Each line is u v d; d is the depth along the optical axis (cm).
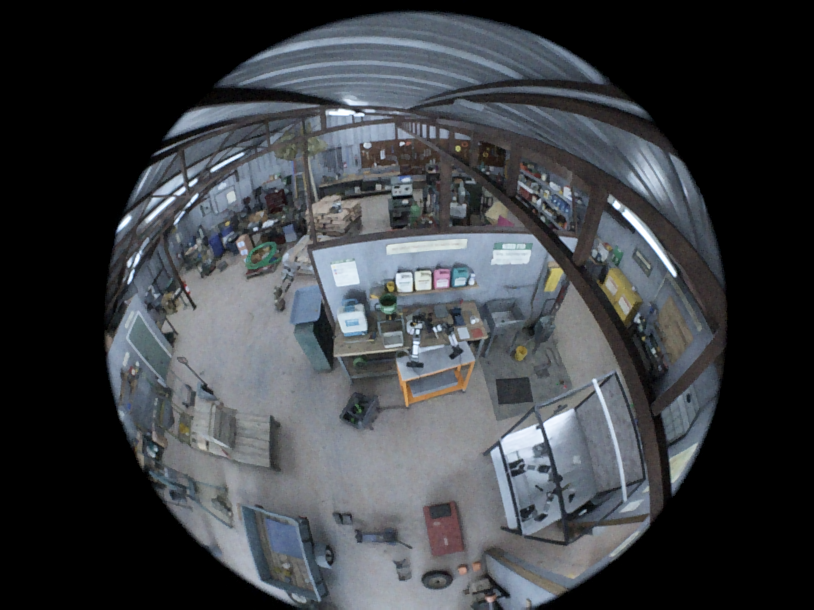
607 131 29.1
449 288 322.9
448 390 352.2
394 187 593.9
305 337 330.7
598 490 159.0
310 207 241.1
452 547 198.0
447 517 234.5
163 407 214.3
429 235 278.4
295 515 224.4
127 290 294.0
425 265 311.2
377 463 299.6
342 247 273.0
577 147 81.9
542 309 392.4
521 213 101.7
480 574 157.2
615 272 402.4
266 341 438.3
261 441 266.8
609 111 12.2
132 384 170.4
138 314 239.8
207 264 648.7
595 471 179.2
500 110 89.2
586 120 34.7
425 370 294.0
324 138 688.6
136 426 143.4
